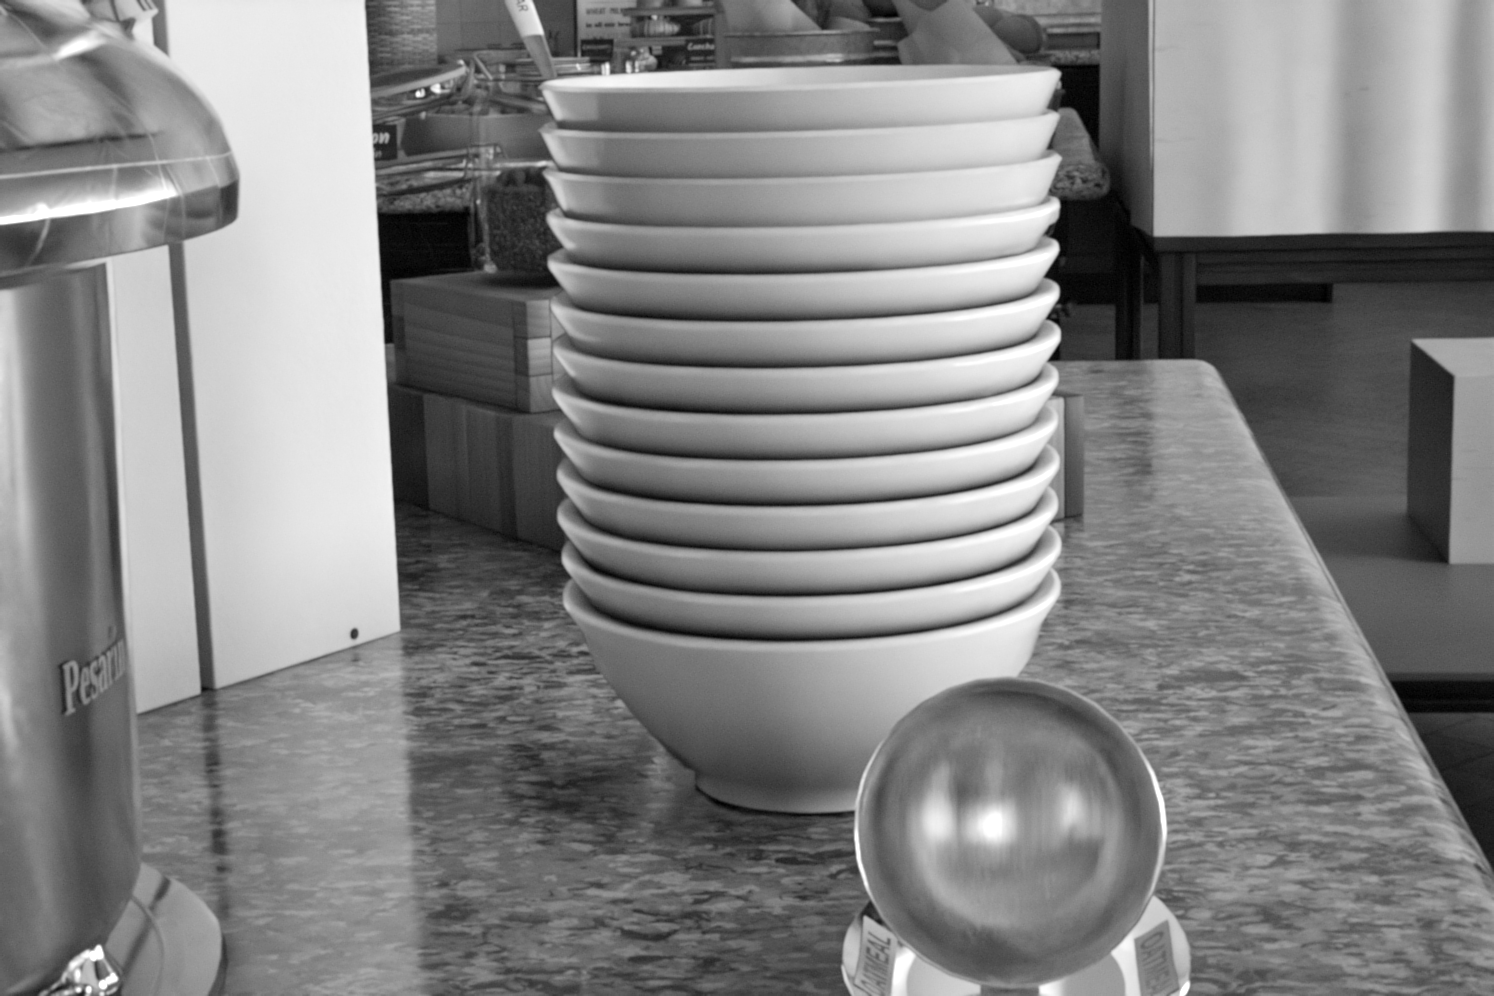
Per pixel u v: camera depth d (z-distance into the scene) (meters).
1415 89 3.185
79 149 0.494
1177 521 1.107
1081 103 8.938
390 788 0.763
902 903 0.598
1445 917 0.634
